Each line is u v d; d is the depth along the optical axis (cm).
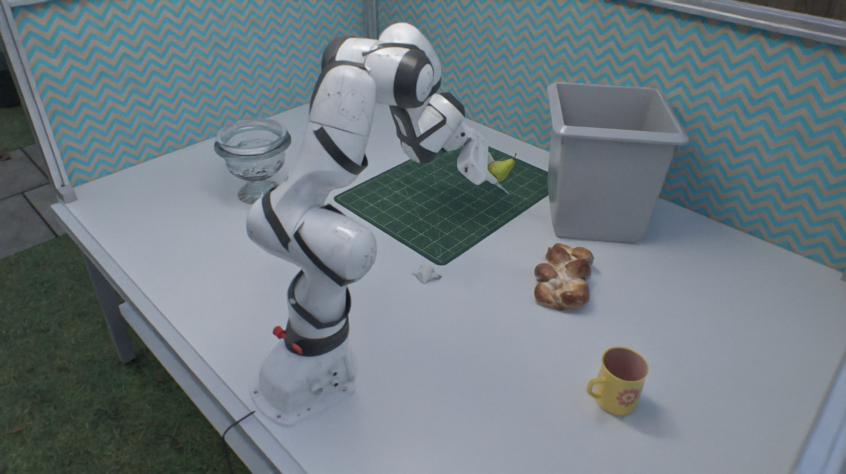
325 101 99.3
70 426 191.7
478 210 172.3
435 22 218.2
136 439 188.1
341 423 111.7
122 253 153.9
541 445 108.2
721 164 162.6
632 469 104.3
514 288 144.4
